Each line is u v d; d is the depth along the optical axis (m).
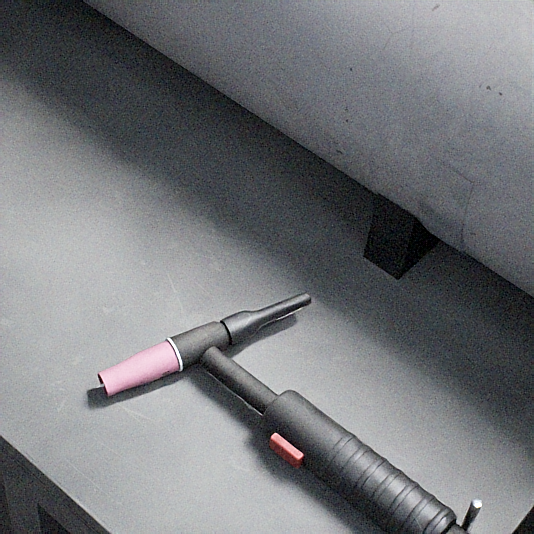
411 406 0.697
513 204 0.629
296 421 0.649
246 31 0.699
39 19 0.898
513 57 0.608
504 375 0.718
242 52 0.711
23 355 0.697
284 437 0.651
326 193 0.805
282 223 0.783
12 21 0.894
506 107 0.612
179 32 0.745
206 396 0.689
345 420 0.687
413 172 0.669
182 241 0.766
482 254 0.685
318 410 0.658
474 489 0.664
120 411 0.678
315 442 0.642
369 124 0.670
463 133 0.631
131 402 0.682
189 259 0.756
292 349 0.717
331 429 0.646
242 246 0.767
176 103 0.850
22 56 0.869
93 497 0.641
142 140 0.823
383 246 0.750
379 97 0.656
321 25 0.663
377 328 0.733
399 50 0.639
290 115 0.721
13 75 0.855
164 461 0.659
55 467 0.651
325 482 0.648
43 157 0.804
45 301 0.725
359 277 0.758
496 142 0.620
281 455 0.655
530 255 0.644
